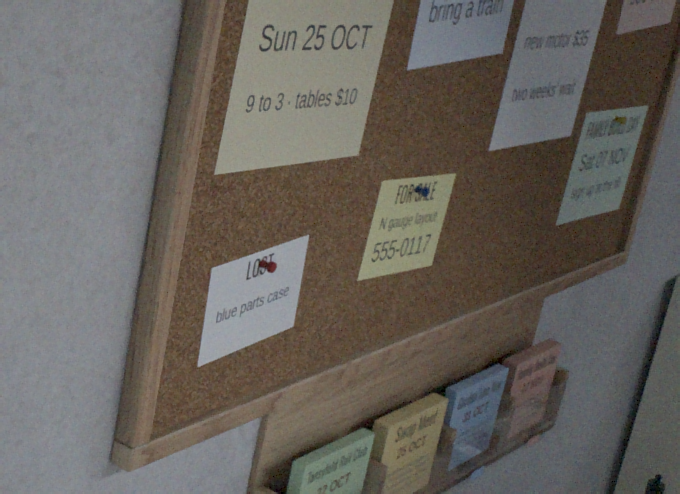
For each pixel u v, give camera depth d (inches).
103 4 35.62
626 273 74.18
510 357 61.57
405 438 54.09
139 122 38.31
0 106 33.97
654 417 81.38
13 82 34.05
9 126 34.44
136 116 38.13
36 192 36.00
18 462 39.11
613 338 76.06
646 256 75.84
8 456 38.68
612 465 83.81
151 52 37.73
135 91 37.75
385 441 52.83
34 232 36.45
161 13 37.51
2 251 35.74
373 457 53.31
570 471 77.88
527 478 72.67
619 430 82.56
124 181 38.65
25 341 37.62
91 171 37.42
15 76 34.03
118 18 36.24
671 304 79.80
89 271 38.76
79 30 35.25
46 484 40.47
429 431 55.67
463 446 59.20
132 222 39.54
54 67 34.99
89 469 41.89
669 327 80.06
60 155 36.25
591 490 82.16
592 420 77.93
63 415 40.01
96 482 42.39
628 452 82.77
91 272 38.85
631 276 74.98
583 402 75.68
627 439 84.46
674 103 71.30
